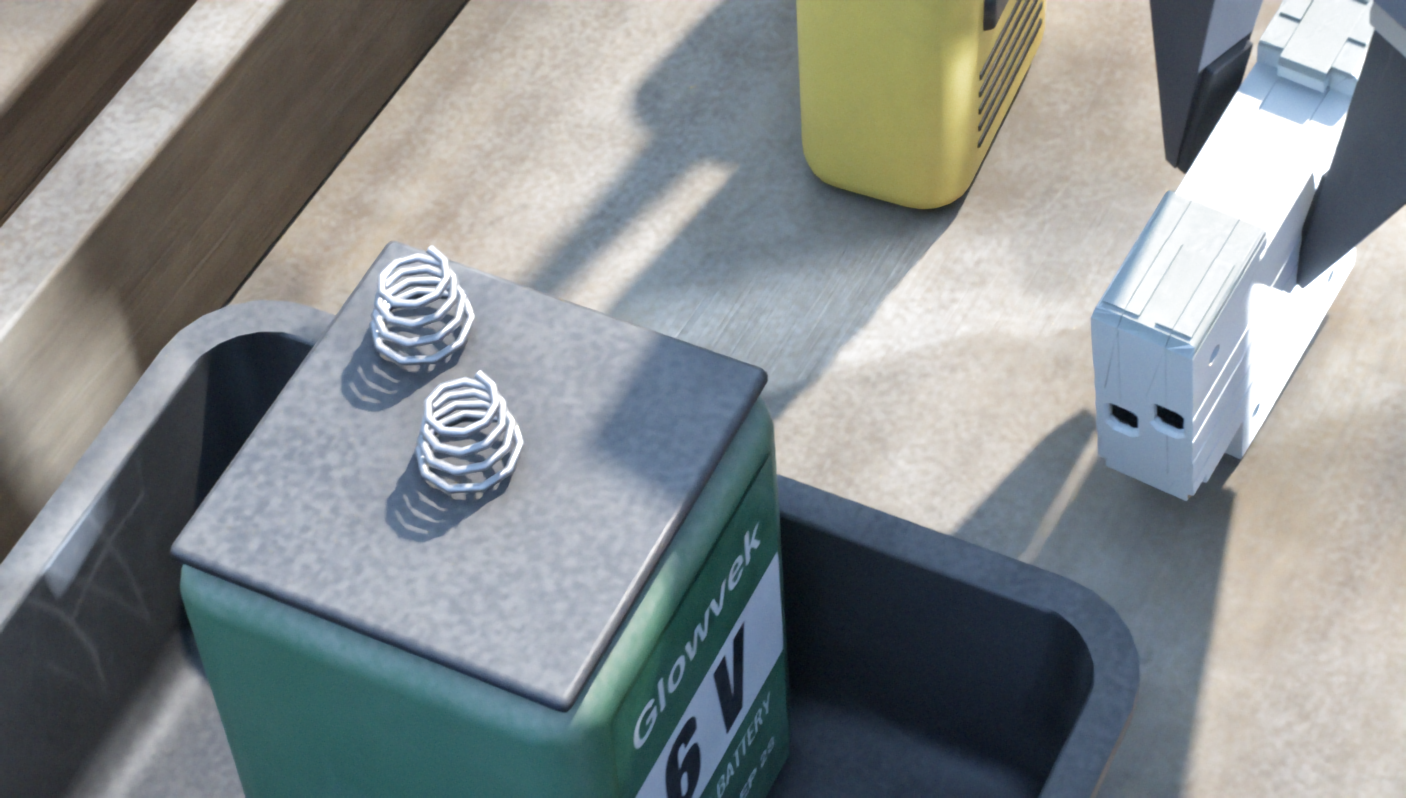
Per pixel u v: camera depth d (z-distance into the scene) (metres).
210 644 0.442
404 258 0.447
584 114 0.619
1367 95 0.481
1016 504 0.555
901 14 0.555
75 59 0.736
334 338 0.452
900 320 0.582
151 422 0.513
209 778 0.525
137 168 0.549
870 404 0.571
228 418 0.533
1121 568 0.545
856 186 0.595
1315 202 0.519
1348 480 0.554
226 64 0.563
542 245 0.598
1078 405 0.568
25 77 0.722
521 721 0.419
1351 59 0.520
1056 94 0.615
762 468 0.448
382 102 0.621
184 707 0.534
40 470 0.553
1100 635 0.477
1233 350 0.520
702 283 0.590
